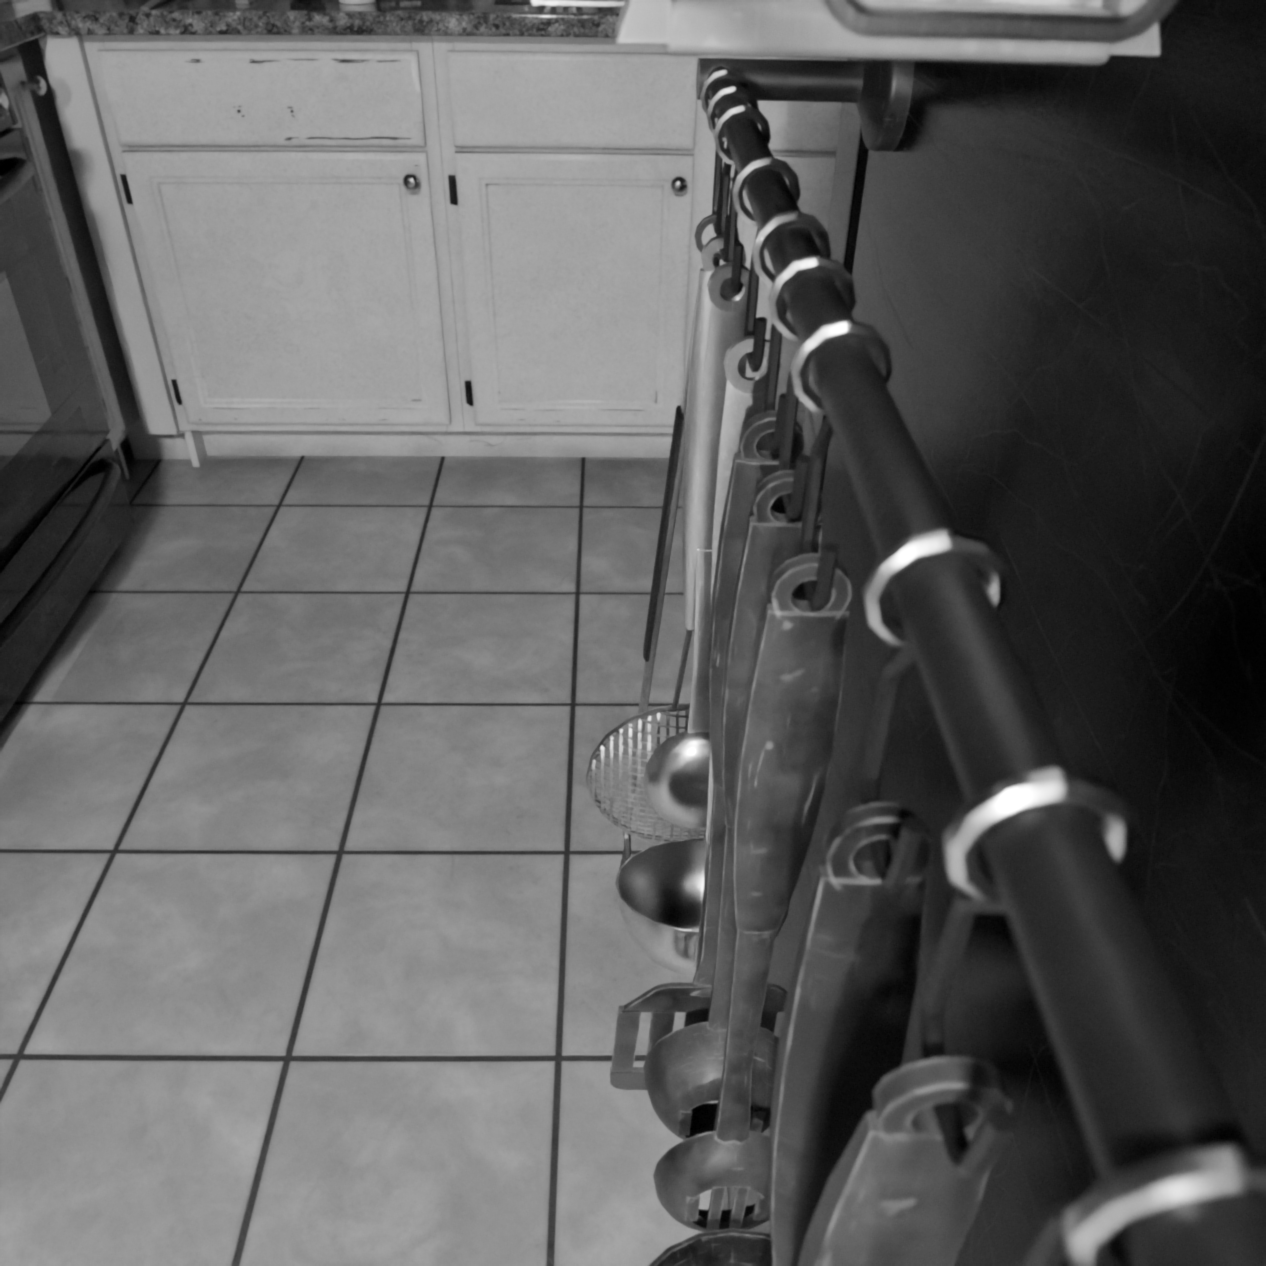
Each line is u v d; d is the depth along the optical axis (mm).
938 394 393
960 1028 366
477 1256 1094
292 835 1546
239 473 2390
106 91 1911
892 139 444
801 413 2314
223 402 2280
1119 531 253
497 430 2348
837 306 221
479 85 1915
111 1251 1089
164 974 1356
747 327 347
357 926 1421
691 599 528
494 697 1796
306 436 2431
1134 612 246
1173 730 228
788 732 265
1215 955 211
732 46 172
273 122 1945
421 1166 1168
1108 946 95
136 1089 1231
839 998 194
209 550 2139
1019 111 314
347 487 2347
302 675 1833
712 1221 399
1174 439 228
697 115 1969
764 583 286
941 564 144
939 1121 142
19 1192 1134
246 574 2077
